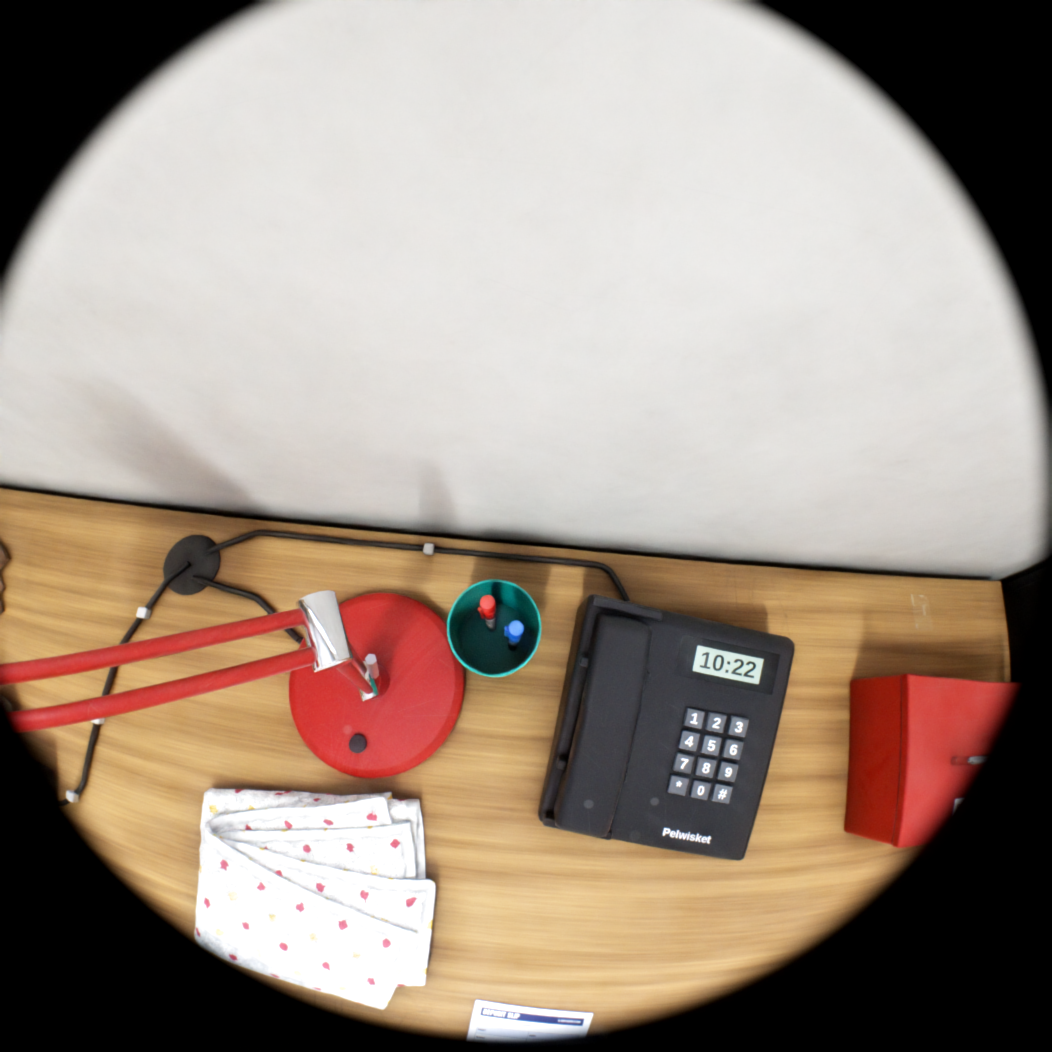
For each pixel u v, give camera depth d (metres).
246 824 0.383
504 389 0.267
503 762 0.427
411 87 0.128
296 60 0.120
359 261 0.192
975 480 0.302
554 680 0.455
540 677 0.456
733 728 0.388
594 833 0.359
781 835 0.398
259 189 0.162
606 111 0.130
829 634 0.471
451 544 0.508
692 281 0.186
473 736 0.435
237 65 0.120
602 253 0.178
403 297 0.210
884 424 0.257
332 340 0.241
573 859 0.394
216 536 0.509
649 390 0.255
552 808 0.391
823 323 0.196
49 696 0.434
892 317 0.186
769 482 0.341
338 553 0.503
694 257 0.175
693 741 0.388
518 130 0.138
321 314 0.224
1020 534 0.381
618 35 0.110
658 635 0.405
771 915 0.368
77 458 0.429
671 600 0.486
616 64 0.117
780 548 0.473
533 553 0.505
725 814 0.382
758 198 0.149
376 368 0.260
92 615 0.471
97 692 0.440
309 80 0.126
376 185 0.159
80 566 0.492
